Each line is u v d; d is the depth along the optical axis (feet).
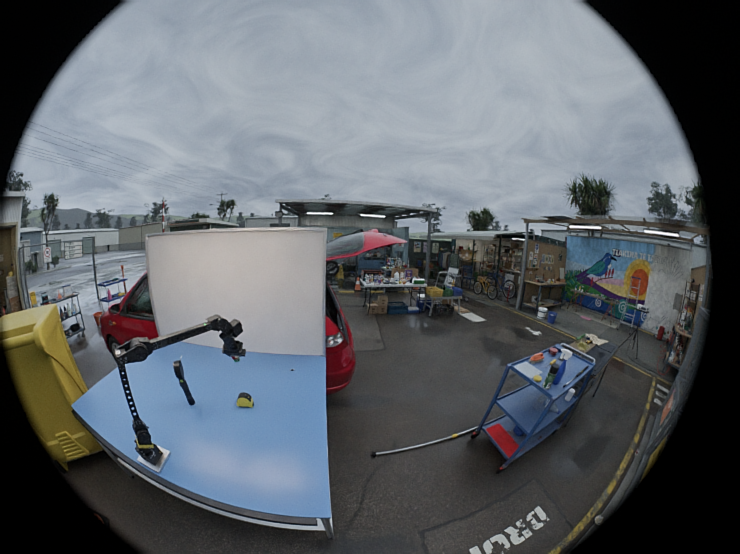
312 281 4.667
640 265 6.003
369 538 1.540
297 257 4.544
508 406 3.594
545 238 17.833
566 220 10.319
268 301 4.617
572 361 3.135
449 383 7.133
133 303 4.677
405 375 7.947
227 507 0.910
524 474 2.178
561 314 13.294
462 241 37.255
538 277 15.525
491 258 33.703
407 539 1.413
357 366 8.666
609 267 10.316
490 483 2.388
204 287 4.364
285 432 2.454
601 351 3.359
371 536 1.593
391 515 2.141
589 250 13.142
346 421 5.392
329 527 1.276
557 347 3.826
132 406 1.090
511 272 22.838
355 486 3.038
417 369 8.353
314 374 4.146
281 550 0.998
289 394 3.399
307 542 1.345
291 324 4.767
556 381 2.598
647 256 5.003
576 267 15.183
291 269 4.569
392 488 2.934
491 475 2.629
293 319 4.753
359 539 1.519
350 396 6.645
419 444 4.325
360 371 8.282
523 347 9.077
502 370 7.392
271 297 4.611
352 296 20.436
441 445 4.155
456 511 1.898
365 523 1.959
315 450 2.181
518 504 1.357
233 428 2.278
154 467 0.892
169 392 2.517
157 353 3.561
